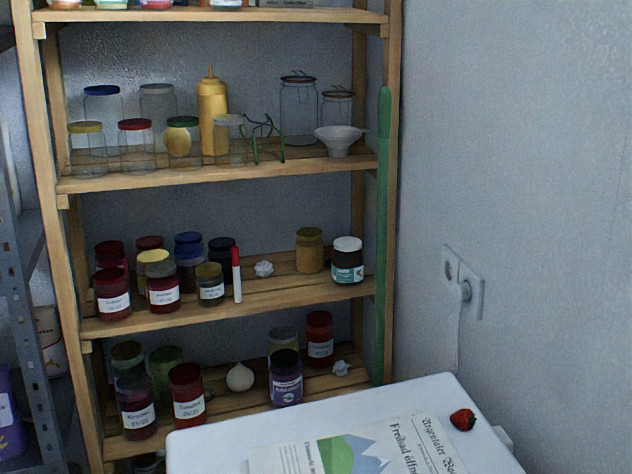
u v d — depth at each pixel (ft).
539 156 2.962
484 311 3.653
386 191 4.007
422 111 4.272
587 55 2.555
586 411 2.778
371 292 5.016
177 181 4.088
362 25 4.706
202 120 4.447
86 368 4.273
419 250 4.558
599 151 2.541
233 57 4.903
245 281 4.988
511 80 3.139
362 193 5.596
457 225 3.901
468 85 3.590
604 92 2.477
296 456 2.724
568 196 2.771
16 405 3.947
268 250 5.558
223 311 4.529
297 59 5.125
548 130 2.872
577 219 2.723
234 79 4.961
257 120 5.146
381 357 4.410
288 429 2.978
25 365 3.696
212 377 5.474
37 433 3.859
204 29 4.743
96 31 4.425
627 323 2.468
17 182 4.332
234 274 4.567
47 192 3.742
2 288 3.510
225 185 5.205
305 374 5.609
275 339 5.256
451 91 3.811
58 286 3.945
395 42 4.403
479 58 3.436
